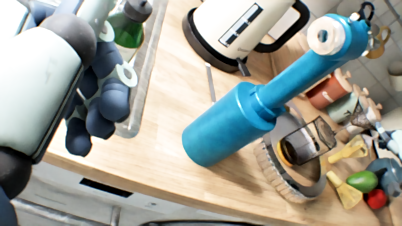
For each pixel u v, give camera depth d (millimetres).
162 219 724
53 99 58
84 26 70
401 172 744
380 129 541
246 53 590
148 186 355
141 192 374
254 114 348
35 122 53
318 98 804
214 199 407
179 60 522
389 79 944
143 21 319
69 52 64
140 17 310
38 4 76
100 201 501
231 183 446
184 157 412
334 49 233
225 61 587
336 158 694
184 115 457
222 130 363
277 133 610
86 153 109
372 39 280
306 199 519
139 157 363
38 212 413
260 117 354
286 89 322
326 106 832
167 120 428
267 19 514
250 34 536
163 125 418
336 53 243
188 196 381
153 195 381
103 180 346
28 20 67
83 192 467
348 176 750
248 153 512
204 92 521
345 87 750
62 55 62
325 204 595
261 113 350
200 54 565
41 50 57
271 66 769
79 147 106
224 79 586
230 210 430
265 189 490
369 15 734
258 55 754
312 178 613
